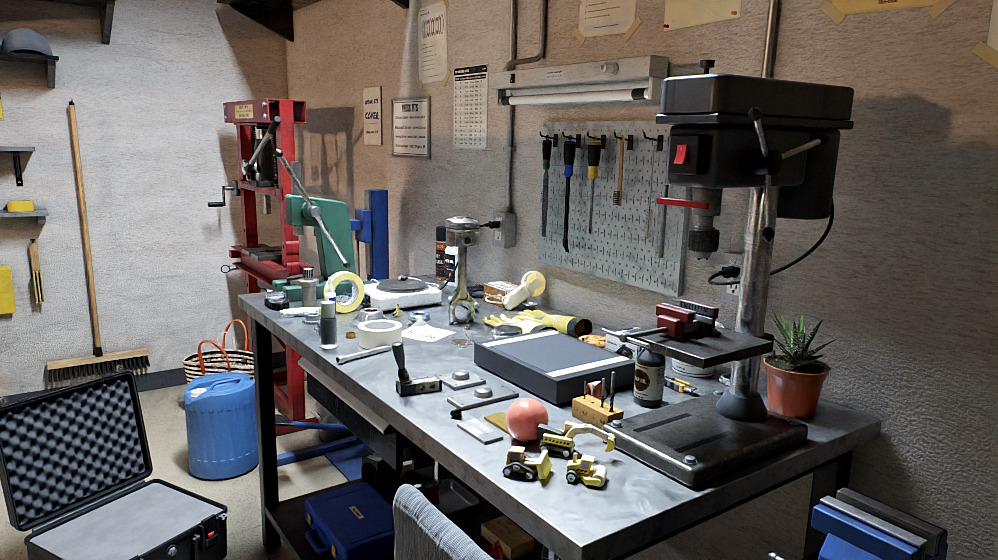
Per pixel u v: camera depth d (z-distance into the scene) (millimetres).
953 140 1190
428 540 1095
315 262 3845
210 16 3622
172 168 3649
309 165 3763
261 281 3283
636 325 1850
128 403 2438
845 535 882
